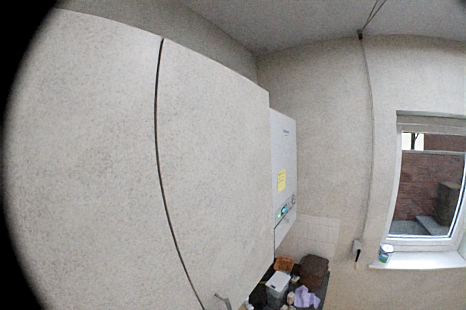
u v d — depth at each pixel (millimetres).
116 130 126
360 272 827
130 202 144
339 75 754
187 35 472
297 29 667
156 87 169
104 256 101
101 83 98
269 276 969
